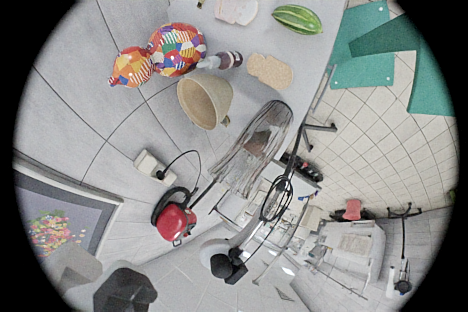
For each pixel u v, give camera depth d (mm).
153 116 255
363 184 502
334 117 497
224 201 2326
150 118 247
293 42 61
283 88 140
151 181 365
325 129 559
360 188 560
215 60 102
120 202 189
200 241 1926
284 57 92
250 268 1591
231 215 2144
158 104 246
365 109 226
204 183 919
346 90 277
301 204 2157
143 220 352
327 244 886
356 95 234
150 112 235
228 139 896
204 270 921
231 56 109
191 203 868
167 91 246
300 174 1039
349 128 430
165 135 349
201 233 2187
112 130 129
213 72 197
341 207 1045
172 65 108
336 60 184
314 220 1526
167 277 401
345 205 933
